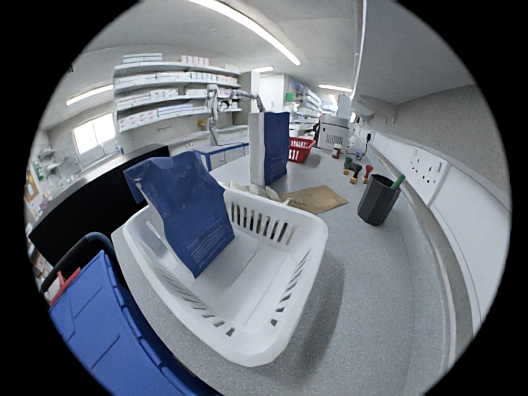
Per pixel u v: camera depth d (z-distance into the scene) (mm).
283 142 369
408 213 232
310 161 593
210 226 173
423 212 190
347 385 53
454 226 73
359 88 340
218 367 80
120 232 216
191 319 74
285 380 72
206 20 447
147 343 84
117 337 65
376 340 91
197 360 82
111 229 373
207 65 1227
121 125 782
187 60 960
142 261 105
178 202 129
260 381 71
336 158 681
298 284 113
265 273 185
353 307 137
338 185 415
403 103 289
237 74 1735
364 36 68
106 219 345
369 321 115
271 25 663
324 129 743
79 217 223
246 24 594
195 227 151
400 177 184
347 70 1568
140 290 134
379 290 149
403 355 56
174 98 1123
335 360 85
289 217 188
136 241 136
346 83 2329
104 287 118
